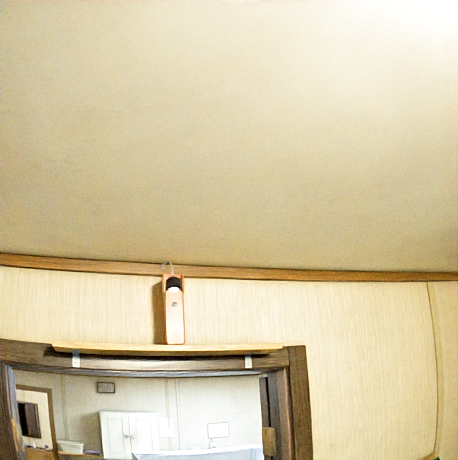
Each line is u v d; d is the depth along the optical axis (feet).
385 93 1.631
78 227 2.701
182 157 2.042
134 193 2.340
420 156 2.109
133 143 1.900
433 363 3.999
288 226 2.906
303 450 3.180
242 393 16.109
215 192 2.394
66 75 1.431
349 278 3.975
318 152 2.063
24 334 2.909
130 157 2.005
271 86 1.600
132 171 2.125
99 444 13.548
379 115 1.779
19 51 1.251
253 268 3.691
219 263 3.533
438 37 1.256
